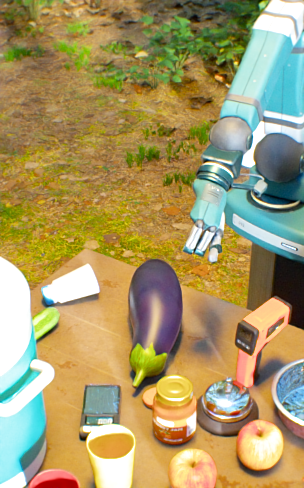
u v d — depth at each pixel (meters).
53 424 1.359
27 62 5.024
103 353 1.511
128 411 1.386
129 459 1.187
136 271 1.575
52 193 3.674
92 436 1.216
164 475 1.266
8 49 5.238
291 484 1.245
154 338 1.437
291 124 1.708
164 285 1.514
